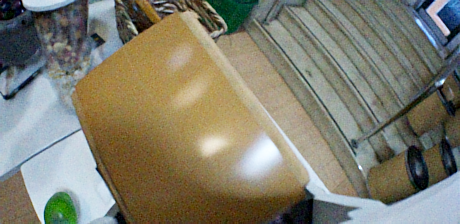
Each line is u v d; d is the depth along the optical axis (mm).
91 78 73
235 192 65
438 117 1336
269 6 1954
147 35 76
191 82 72
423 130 1491
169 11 661
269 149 67
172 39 75
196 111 70
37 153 337
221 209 64
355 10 1984
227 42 1966
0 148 290
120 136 69
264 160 67
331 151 1814
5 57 264
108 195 367
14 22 217
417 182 1155
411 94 1804
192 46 74
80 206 334
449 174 1145
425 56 1866
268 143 68
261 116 70
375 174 1500
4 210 707
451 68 1020
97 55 491
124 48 75
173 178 66
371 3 2029
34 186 304
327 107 1771
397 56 1792
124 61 74
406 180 1226
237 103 70
